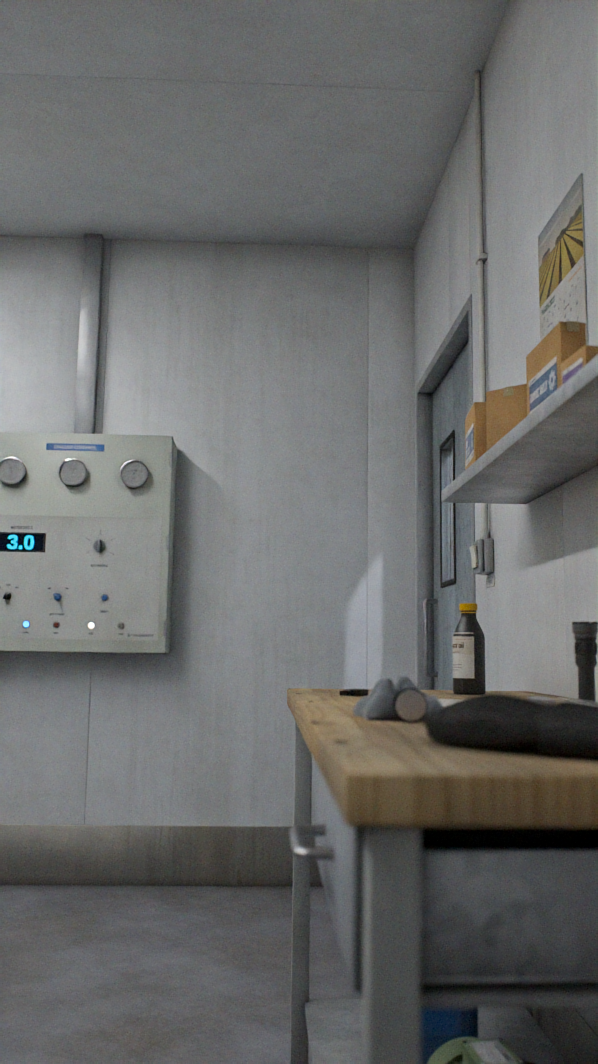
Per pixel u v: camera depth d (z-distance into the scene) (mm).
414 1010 666
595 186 1818
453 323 3170
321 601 3845
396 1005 666
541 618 2118
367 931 681
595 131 1823
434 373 3626
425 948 720
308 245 4056
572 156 1960
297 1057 2002
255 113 3056
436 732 889
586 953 726
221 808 3708
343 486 3918
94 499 3657
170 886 3648
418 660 3746
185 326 3982
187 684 3770
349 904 741
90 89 2933
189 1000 2462
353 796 676
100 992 2508
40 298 3968
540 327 2156
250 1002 2455
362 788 677
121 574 3620
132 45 2714
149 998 2471
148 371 3946
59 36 2676
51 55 2764
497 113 2620
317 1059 1735
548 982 738
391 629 3843
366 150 3274
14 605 3583
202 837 3686
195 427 3922
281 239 4000
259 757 3744
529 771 700
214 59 2775
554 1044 1943
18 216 3814
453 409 3455
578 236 1902
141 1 2526
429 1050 1674
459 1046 1444
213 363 3965
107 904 3375
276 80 2875
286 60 2776
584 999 711
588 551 1821
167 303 3993
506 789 682
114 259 4009
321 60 2773
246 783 3727
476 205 2867
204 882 3662
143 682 3763
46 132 3184
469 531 3145
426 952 720
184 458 3901
